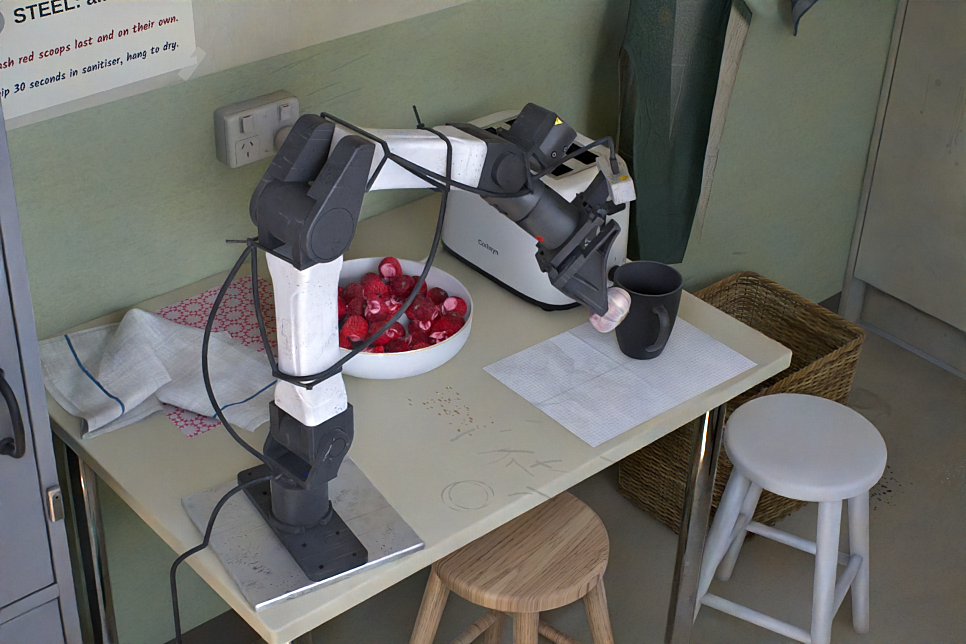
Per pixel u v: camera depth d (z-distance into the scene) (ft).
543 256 5.635
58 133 6.081
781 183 9.881
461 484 5.702
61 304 6.459
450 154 5.064
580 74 8.065
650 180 8.020
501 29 7.515
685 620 7.376
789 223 10.168
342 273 6.705
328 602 5.141
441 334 6.299
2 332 4.965
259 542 5.336
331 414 5.153
